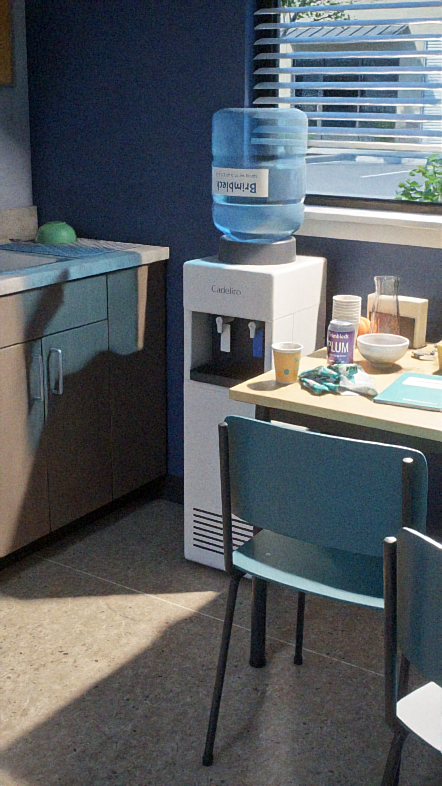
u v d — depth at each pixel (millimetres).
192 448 2852
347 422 2065
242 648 2520
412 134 2670
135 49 3071
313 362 2444
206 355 2848
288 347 2286
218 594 2798
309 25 2755
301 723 2213
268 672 2414
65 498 2977
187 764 2071
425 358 2469
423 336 2598
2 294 2584
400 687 1827
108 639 2557
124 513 3342
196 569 2947
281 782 2017
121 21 3074
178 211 3133
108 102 3182
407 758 2093
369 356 2372
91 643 2537
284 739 2157
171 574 2914
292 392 2191
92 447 3046
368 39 2669
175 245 3173
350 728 2196
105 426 3084
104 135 3224
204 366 2816
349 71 2722
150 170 3155
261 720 2224
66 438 2933
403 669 1822
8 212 3349
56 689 2334
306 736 2167
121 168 3219
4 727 2187
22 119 3364
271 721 2220
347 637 2575
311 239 2889
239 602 2754
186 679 2382
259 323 2703
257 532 2324
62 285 2801
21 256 3001
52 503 2929
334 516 1796
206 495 2866
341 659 2472
